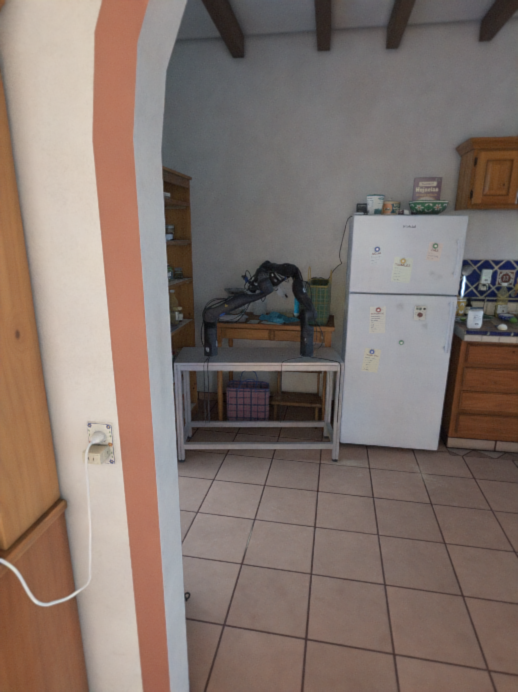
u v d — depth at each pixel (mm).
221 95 3339
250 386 3662
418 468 2913
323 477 2799
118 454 1073
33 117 882
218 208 3575
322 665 1585
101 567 1183
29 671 1029
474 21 2955
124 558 1161
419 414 3019
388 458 3039
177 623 1305
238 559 2095
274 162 3408
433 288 2777
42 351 1029
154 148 966
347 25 3033
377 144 3255
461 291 3431
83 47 831
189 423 3253
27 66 857
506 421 3037
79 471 1107
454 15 2885
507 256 3317
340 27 3064
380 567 2049
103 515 1133
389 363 2956
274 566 2052
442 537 2258
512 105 3050
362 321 2909
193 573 2007
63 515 1136
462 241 2675
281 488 2677
